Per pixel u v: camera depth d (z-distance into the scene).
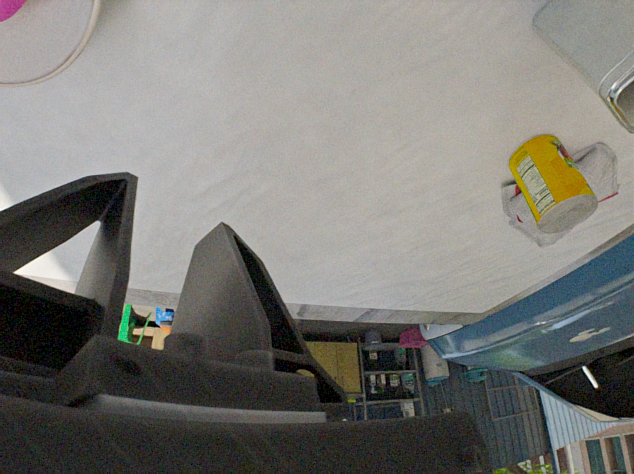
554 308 1.006
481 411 4.573
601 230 0.525
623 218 0.488
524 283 0.739
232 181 0.400
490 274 0.678
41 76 0.208
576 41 0.178
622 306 0.901
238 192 0.419
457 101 0.301
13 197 0.391
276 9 0.224
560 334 1.158
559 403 5.042
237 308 0.065
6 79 0.203
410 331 4.028
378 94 0.297
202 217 0.464
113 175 0.061
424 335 1.667
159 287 0.681
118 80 0.265
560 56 0.223
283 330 0.081
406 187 0.420
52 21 0.187
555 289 0.960
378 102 0.305
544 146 0.323
